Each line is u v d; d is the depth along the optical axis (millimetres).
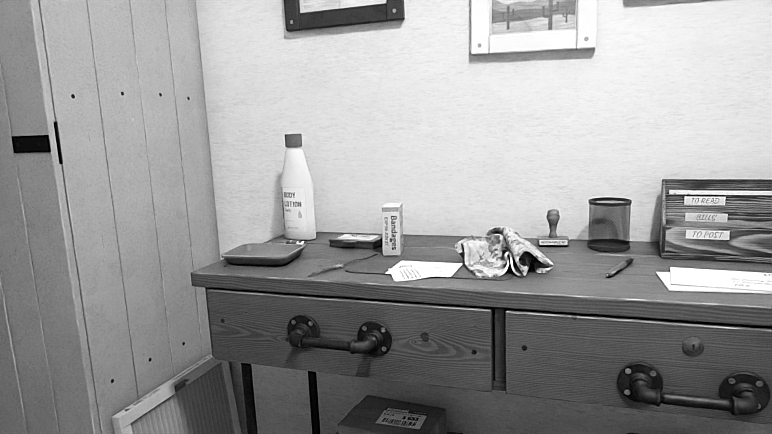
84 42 1184
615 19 1196
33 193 1160
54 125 1124
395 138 1401
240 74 1506
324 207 1499
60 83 1134
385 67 1376
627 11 1186
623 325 899
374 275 1081
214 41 1513
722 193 1156
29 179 1156
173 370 1462
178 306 1474
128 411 1294
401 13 1320
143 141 1346
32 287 1212
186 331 1505
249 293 1119
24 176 1159
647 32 1181
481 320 974
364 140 1428
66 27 1143
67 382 1231
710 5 1136
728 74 1148
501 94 1300
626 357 906
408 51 1351
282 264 1175
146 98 1352
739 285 915
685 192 1181
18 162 1158
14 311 1244
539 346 949
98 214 1229
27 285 1216
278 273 1123
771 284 913
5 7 1094
